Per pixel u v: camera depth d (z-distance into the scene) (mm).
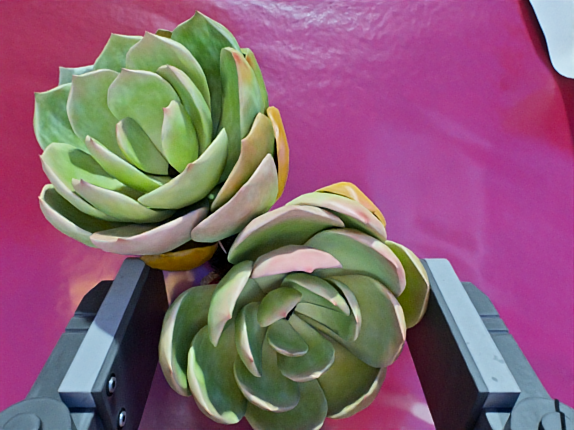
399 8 156
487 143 148
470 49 155
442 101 150
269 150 81
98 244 70
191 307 88
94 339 74
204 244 97
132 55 89
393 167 143
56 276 128
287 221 79
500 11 159
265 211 86
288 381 90
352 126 145
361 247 84
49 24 145
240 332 78
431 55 153
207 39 93
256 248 89
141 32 147
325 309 93
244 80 76
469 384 69
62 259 130
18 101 139
